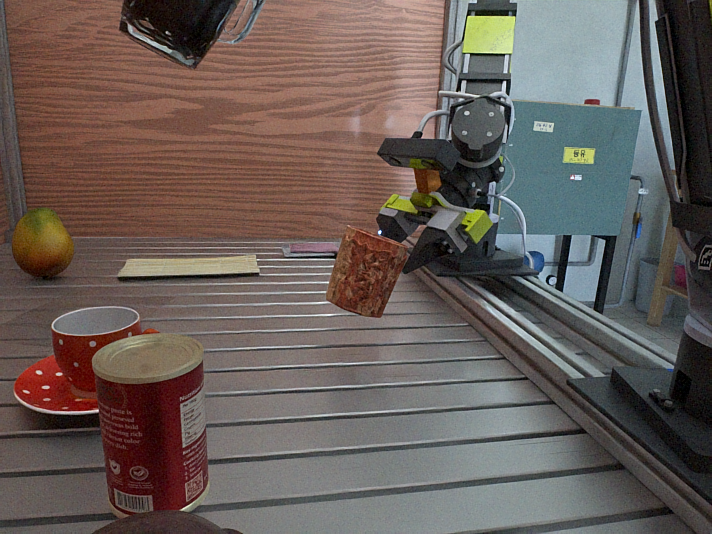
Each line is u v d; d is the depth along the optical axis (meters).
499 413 0.513
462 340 0.693
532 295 0.796
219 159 1.190
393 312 0.784
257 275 0.951
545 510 0.380
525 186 2.373
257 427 0.470
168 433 0.337
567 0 2.658
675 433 0.378
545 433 0.485
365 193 1.279
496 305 0.716
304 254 1.081
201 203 1.209
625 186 2.459
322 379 0.566
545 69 2.740
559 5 2.659
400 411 0.512
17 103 1.078
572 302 0.739
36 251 0.830
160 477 0.342
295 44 1.153
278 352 0.628
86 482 0.386
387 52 1.196
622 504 0.389
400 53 1.202
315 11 1.142
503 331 0.645
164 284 0.869
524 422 0.498
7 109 1.052
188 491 0.359
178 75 1.124
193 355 0.356
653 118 0.404
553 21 2.677
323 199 1.263
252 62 1.146
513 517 0.372
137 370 0.335
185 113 1.149
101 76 1.095
